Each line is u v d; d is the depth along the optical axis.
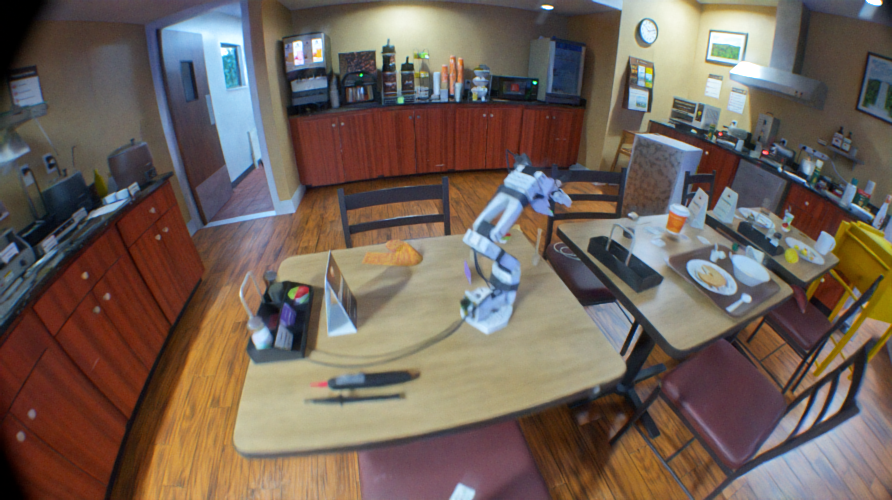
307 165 3.065
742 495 0.797
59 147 0.843
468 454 0.663
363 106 2.879
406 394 0.518
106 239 0.900
